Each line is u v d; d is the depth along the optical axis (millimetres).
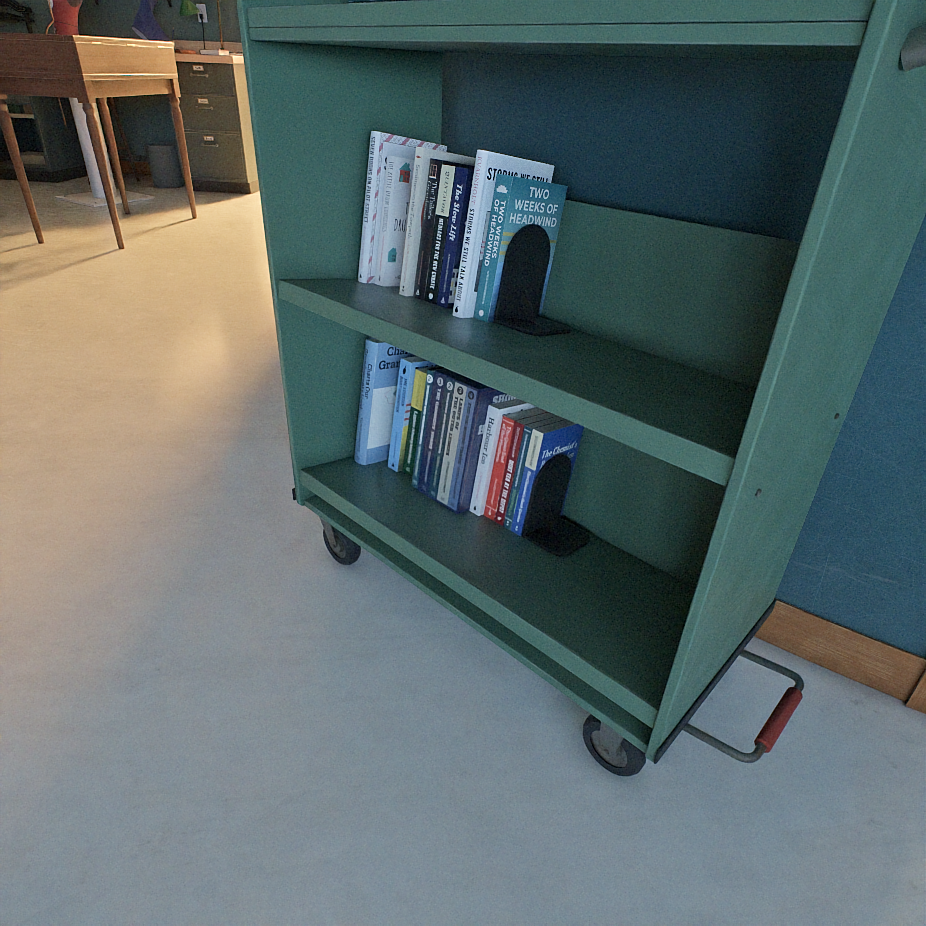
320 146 1012
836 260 537
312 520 1459
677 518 1068
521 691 1078
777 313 843
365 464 1302
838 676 1129
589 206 991
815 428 749
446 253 1022
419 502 1194
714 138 927
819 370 649
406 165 1073
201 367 2155
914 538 974
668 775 958
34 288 2804
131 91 3377
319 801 905
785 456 689
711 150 935
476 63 1183
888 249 664
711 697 1081
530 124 1134
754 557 783
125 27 5001
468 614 1027
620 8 529
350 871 829
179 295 2793
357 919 782
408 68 1073
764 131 883
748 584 825
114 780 921
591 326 1032
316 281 1082
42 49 2948
